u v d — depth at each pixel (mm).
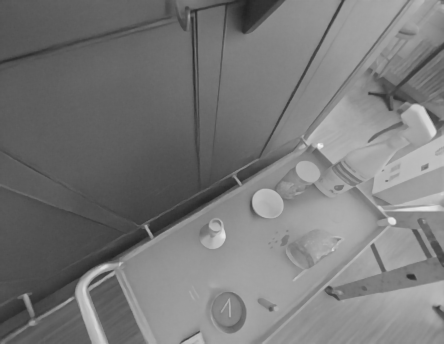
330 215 470
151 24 266
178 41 310
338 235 451
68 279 984
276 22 388
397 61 1827
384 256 1207
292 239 440
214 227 331
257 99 590
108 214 649
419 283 632
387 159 333
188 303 376
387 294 1116
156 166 581
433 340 1033
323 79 739
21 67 230
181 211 1127
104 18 232
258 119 708
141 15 250
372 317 1062
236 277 400
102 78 292
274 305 319
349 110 1735
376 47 756
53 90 269
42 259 657
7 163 312
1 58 211
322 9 429
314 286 401
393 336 1030
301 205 476
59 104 288
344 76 835
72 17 216
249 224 448
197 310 372
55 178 397
